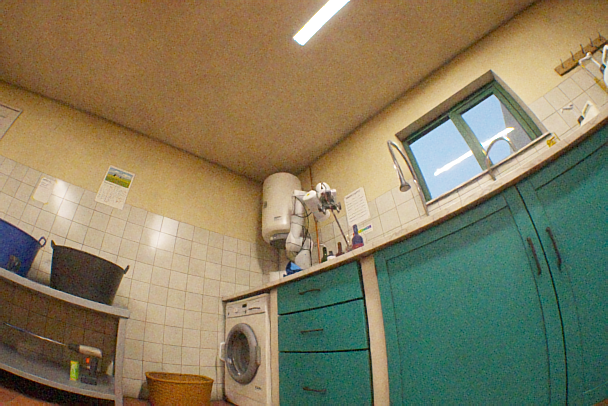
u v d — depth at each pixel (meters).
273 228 2.056
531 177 0.486
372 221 1.711
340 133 2.202
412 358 0.658
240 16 1.232
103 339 1.171
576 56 0.464
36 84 1.231
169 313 1.584
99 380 0.857
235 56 1.503
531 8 0.687
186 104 1.837
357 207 1.871
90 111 1.695
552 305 0.339
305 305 1.172
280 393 1.069
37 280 0.984
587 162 0.306
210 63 1.532
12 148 1.070
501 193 0.574
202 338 1.652
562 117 0.646
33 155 1.218
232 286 2.041
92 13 0.938
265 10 1.206
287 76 1.677
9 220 0.952
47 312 0.968
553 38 0.597
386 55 1.469
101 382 0.835
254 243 2.413
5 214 0.935
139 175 1.889
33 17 0.706
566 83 0.588
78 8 0.854
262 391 1.181
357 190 1.923
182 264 1.834
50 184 1.283
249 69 1.609
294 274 1.275
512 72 0.939
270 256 2.465
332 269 1.111
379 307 0.865
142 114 1.856
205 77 1.634
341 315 0.975
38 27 0.804
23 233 0.778
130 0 0.963
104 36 1.134
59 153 1.405
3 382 0.382
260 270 2.309
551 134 0.719
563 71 0.583
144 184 1.891
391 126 1.803
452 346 0.565
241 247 2.288
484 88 1.217
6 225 0.682
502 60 1.001
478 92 1.260
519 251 0.485
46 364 0.709
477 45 1.180
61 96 1.451
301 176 2.661
